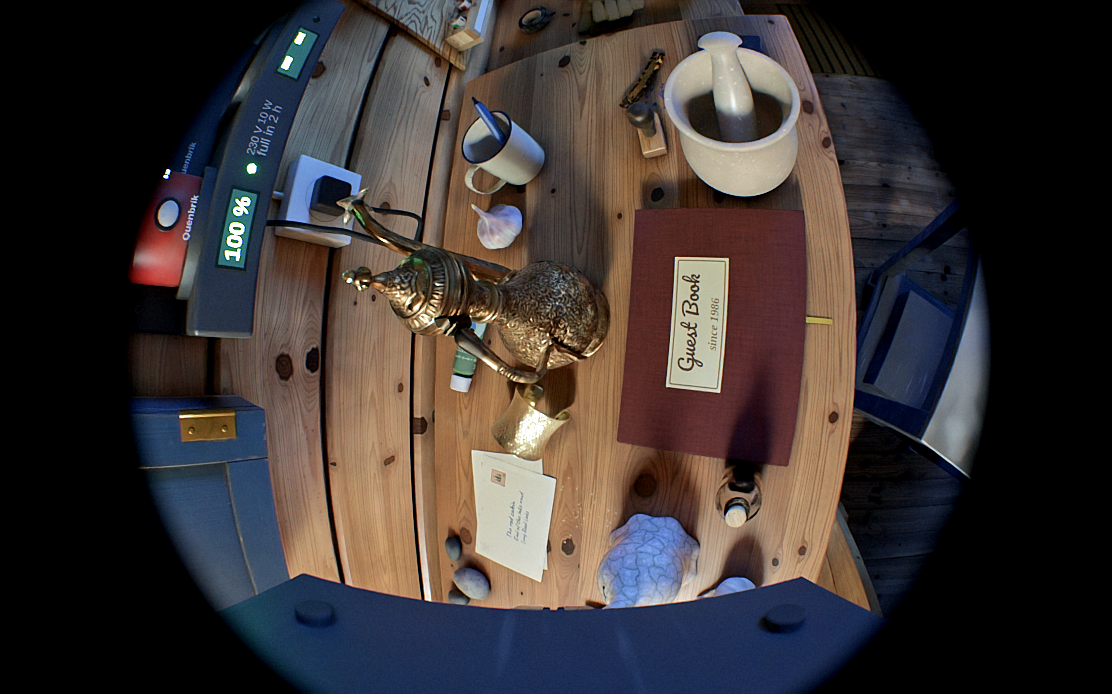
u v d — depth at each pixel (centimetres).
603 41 41.0
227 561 19.6
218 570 18.5
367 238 32.0
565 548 41.6
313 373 37.2
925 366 59.0
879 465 86.1
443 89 50.7
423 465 52.0
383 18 37.1
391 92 42.3
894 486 82.4
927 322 58.9
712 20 33.8
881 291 73.5
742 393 31.2
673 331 34.4
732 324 31.8
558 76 44.2
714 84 24.6
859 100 85.7
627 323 39.2
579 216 42.2
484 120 38.7
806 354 30.7
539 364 28.5
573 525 41.3
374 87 40.0
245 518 21.7
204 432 19.4
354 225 40.9
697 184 35.8
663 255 35.0
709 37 21.1
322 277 37.7
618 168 40.0
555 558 42.2
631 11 43.3
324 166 33.0
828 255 29.6
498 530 46.0
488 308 28.2
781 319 29.7
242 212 19.3
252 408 23.9
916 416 31.1
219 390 27.2
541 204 44.6
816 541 28.7
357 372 42.6
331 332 39.6
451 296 22.5
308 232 32.7
